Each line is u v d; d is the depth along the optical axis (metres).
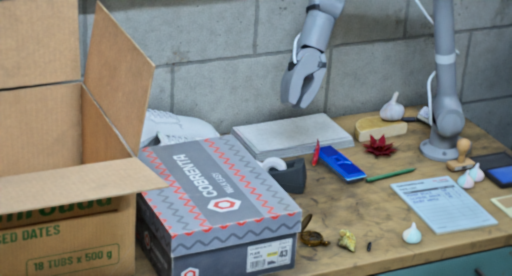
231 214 1.992
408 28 2.693
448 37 2.418
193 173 2.124
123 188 1.750
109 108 2.055
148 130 2.400
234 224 1.967
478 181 2.442
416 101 2.807
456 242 2.204
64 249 1.937
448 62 2.443
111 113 2.044
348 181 2.397
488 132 2.962
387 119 2.624
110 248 1.978
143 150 2.199
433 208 2.312
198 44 2.464
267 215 1.997
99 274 1.993
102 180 1.793
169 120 2.422
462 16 2.748
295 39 2.396
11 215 1.862
